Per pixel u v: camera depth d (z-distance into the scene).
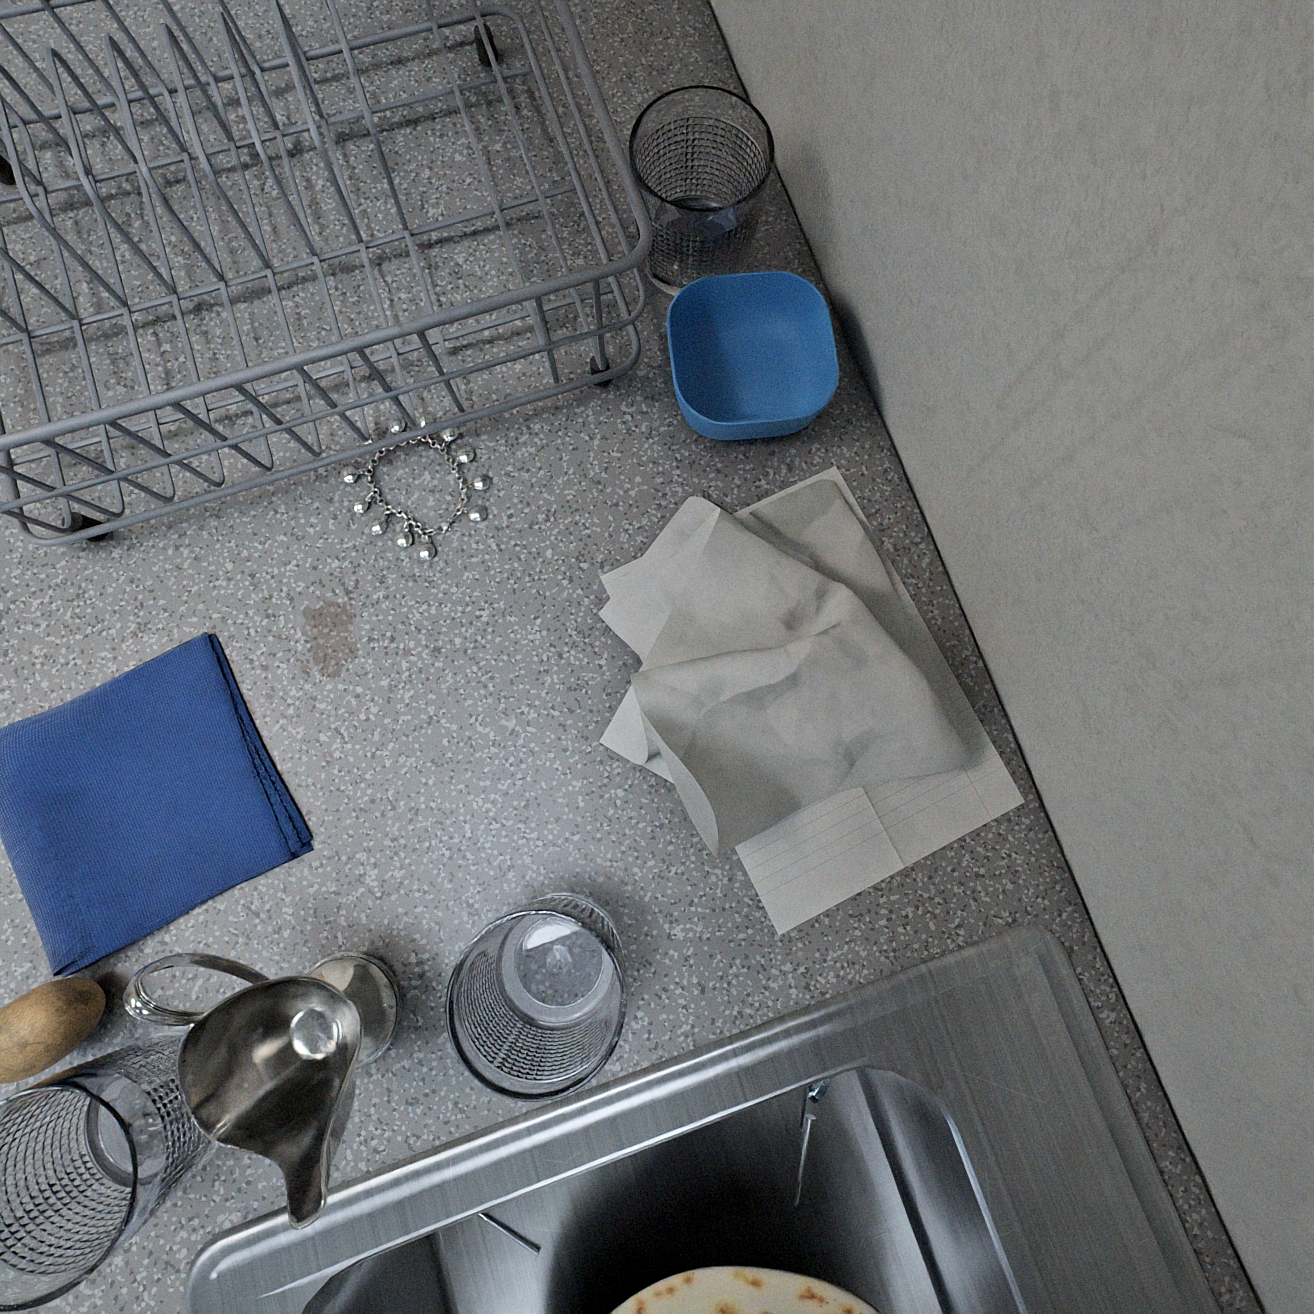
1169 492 0.275
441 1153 0.394
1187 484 0.266
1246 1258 0.395
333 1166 0.395
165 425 0.465
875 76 0.369
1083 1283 0.391
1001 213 0.313
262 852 0.416
